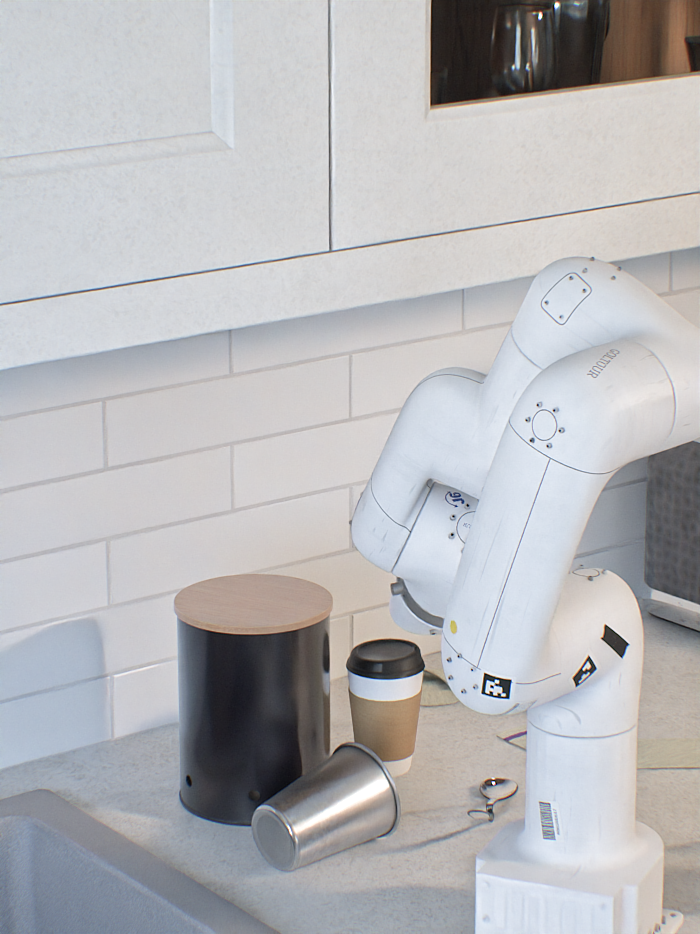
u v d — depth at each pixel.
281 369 2.461
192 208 1.955
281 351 2.456
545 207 2.152
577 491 1.817
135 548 2.410
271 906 2.126
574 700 1.991
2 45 1.846
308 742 2.268
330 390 2.499
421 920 2.102
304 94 1.991
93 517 2.377
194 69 1.941
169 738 2.448
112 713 2.437
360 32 2.008
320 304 2.047
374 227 2.056
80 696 2.411
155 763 2.394
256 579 2.327
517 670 1.889
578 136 2.156
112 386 2.357
